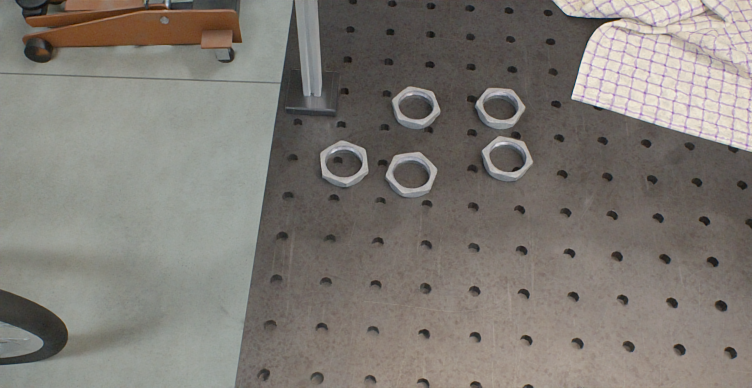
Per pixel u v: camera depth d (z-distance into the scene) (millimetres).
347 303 757
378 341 737
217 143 1908
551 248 797
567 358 735
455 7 974
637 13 927
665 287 778
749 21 972
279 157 845
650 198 833
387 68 917
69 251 1739
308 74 845
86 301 1677
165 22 1955
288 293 760
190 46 2071
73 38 1997
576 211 821
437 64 923
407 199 822
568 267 786
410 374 721
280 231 796
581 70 920
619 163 856
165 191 1830
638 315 761
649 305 767
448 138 866
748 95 909
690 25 936
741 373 733
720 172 854
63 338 1362
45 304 1670
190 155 1887
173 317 1665
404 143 860
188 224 1786
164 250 1748
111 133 1913
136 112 1950
